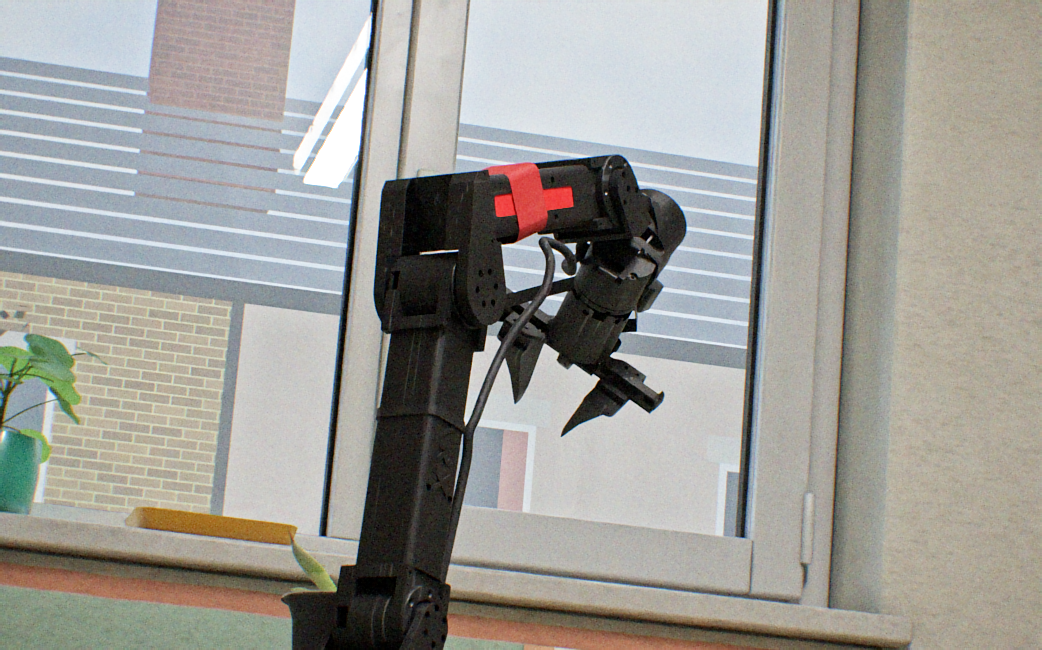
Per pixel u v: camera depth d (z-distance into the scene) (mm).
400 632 2141
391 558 2172
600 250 2481
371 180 3350
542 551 3274
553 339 2539
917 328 3269
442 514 2203
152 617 3007
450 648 3069
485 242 2248
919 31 3353
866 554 3256
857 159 3476
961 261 3300
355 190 3373
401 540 2173
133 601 3006
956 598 3207
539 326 2569
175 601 3016
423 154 3347
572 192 2400
